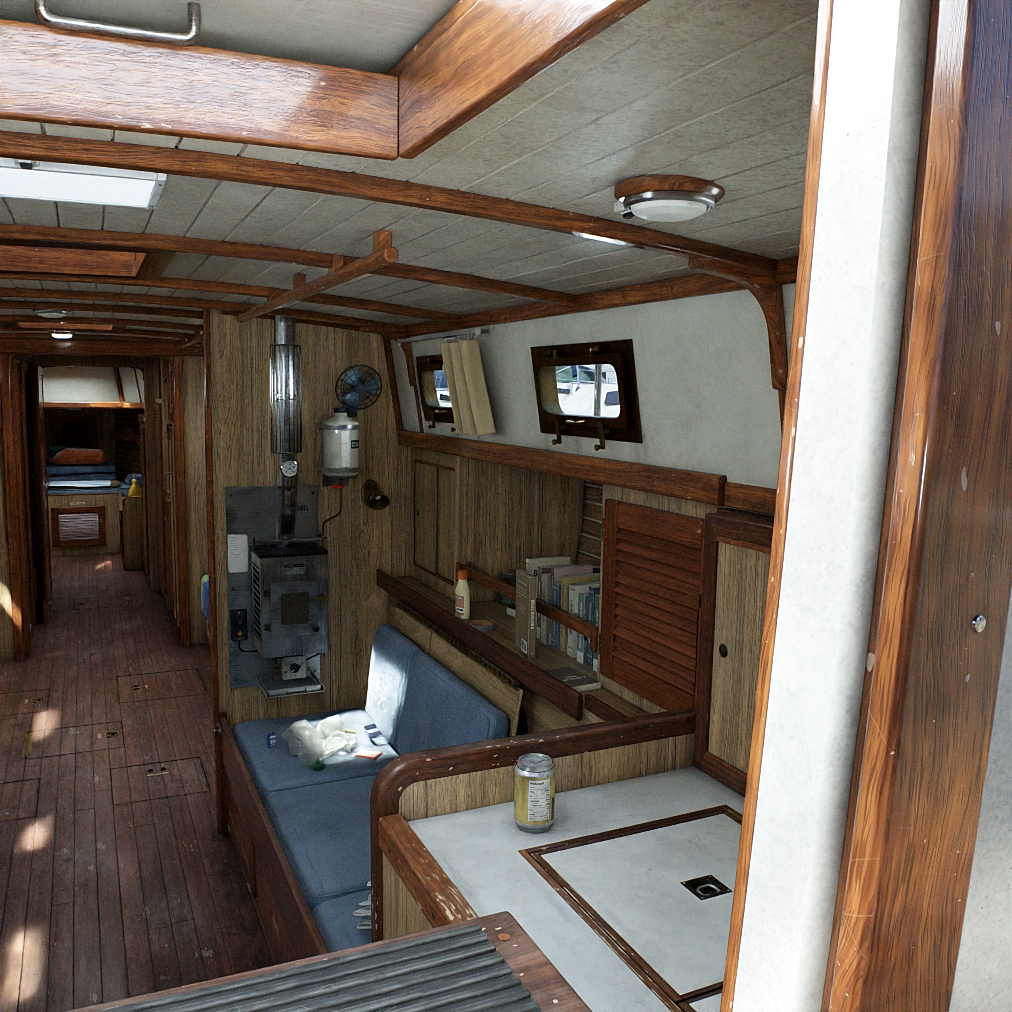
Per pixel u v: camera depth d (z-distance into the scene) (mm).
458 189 1244
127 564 8118
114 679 5103
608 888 1301
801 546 428
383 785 1476
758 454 1644
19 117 842
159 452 6738
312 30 952
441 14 909
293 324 3124
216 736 3316
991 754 463
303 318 3060
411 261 1879
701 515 1866
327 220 1510
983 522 378
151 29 867
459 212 1265
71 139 1038
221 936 2714
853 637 409
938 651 376
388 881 1461
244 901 2909
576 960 1131
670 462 1904
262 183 1151
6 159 1104
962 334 360
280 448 3138
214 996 570
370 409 3424
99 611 6637
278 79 935
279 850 2343
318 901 2180
